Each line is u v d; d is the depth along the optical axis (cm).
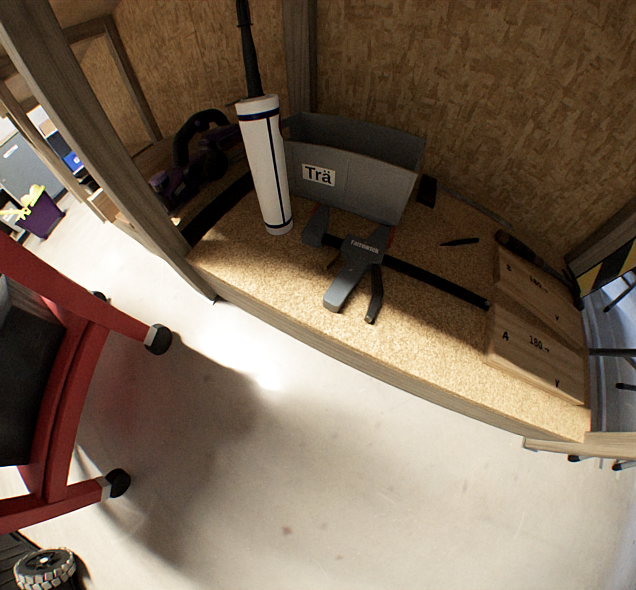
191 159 34.0
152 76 37.4
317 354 38.9
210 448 29.8
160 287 45.9
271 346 39.5
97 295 39.5
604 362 30.5
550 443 19.4
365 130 32.9
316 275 28.0
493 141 26.8
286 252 29.9
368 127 32.0
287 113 45.1
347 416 33.5
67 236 64.1
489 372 21.2
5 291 9.4
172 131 64.2
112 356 36.6
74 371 15.9
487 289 27.2
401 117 34.4
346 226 32.3
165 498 23.2
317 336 27.7
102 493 15.4
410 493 25.6
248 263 29.1
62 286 13.5
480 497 22.6
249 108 13.7
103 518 16.4
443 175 41.5
